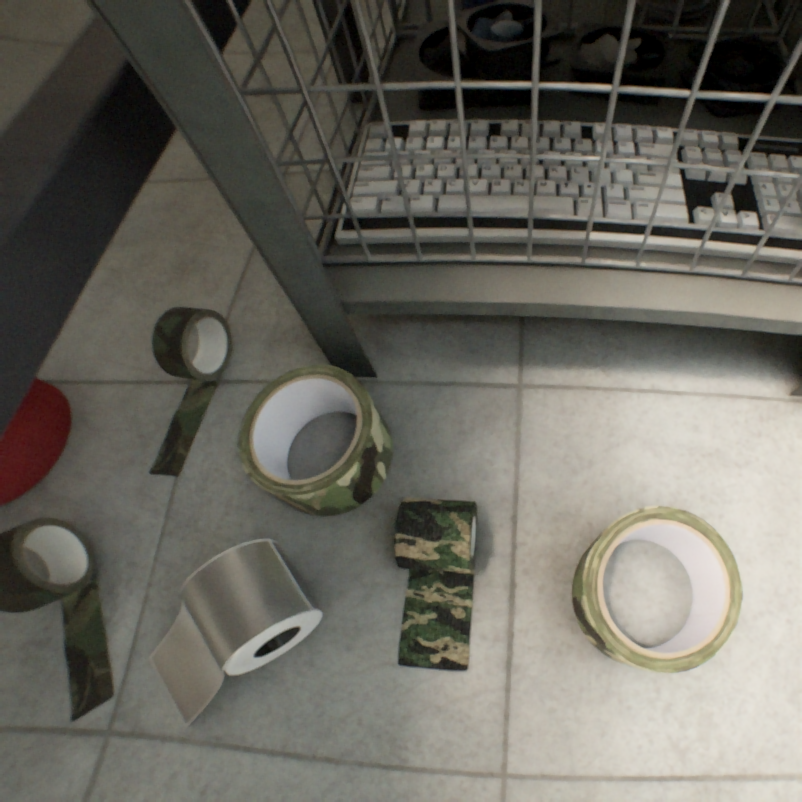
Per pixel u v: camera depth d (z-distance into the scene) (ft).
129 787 0.931
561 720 0.981
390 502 1.169
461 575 1.098
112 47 0.749
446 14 1.493
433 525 0.978
